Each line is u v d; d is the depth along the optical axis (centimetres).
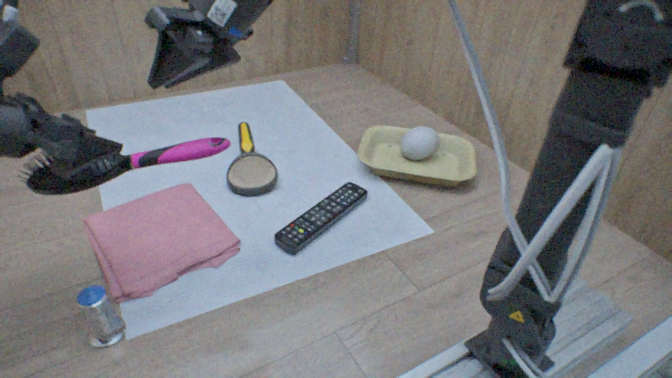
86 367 51.4
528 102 83.9
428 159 90.1
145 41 99.8
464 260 67.9
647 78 28.9
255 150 89.9
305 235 67.8
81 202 74.6
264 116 101.6
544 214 36.8
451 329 57.8
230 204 75.9
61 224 70.1
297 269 64.8
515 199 80.9
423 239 71.2
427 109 108.4
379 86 117.9
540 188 35.8
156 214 71.1
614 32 26.8
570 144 32.9
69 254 65.2
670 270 68.3
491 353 48.3
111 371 51.1
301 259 66.4
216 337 55.3
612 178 31.4
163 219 69.7
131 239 66.8
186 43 40.0
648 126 67.2
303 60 123.0
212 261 65.0
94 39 94.5
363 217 74.8
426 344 55.9
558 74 77.2
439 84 102.9
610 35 27.0
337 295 61.4
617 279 66.3
